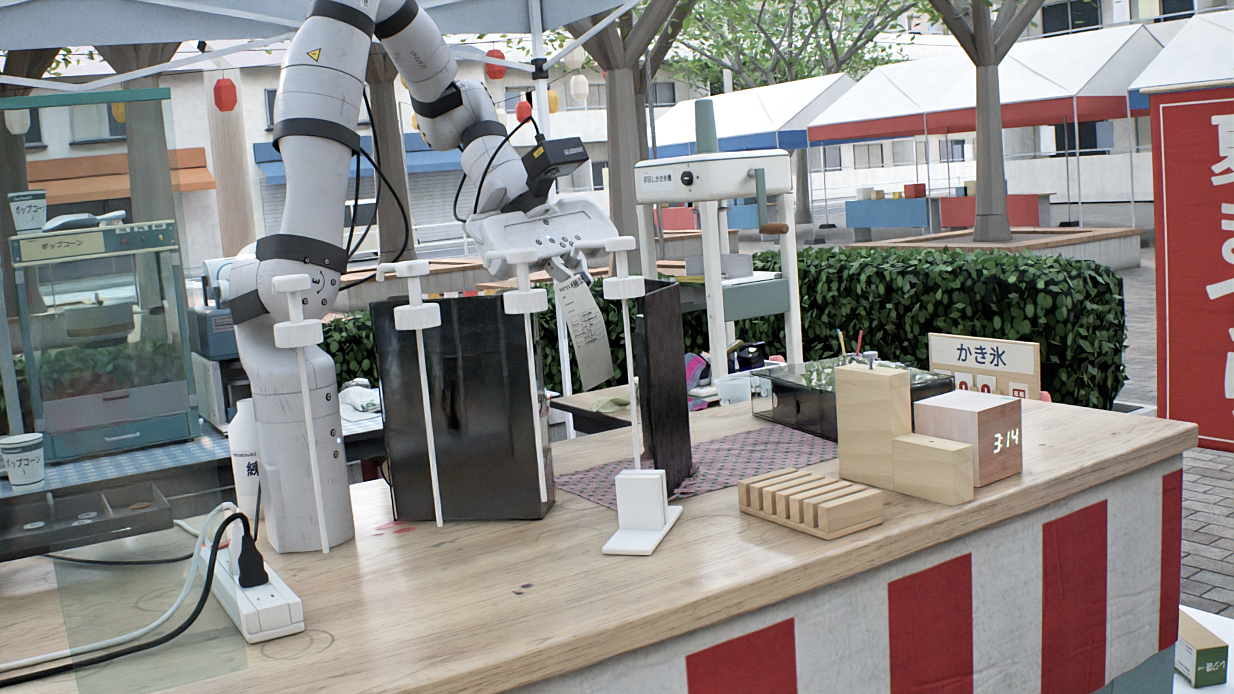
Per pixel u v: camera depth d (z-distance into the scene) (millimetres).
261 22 3203
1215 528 3386
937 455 1119
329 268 1126
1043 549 1202
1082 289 3064
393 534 1182
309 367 1127
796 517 1079
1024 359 2216
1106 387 3163
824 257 3876
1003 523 1161
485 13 3573
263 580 958
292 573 1075
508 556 1080
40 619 981
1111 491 1262
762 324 4160
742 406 1693
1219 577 2992
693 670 955
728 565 1002
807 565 997
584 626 888
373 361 3773
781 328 4059
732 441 1469
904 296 3477
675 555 1042
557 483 1333
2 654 898
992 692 1176
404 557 1101
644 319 1172
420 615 940
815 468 1303
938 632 1119
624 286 1141
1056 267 3159
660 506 1094
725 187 2643
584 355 1319
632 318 4286
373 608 964
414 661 844
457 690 823
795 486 1126
